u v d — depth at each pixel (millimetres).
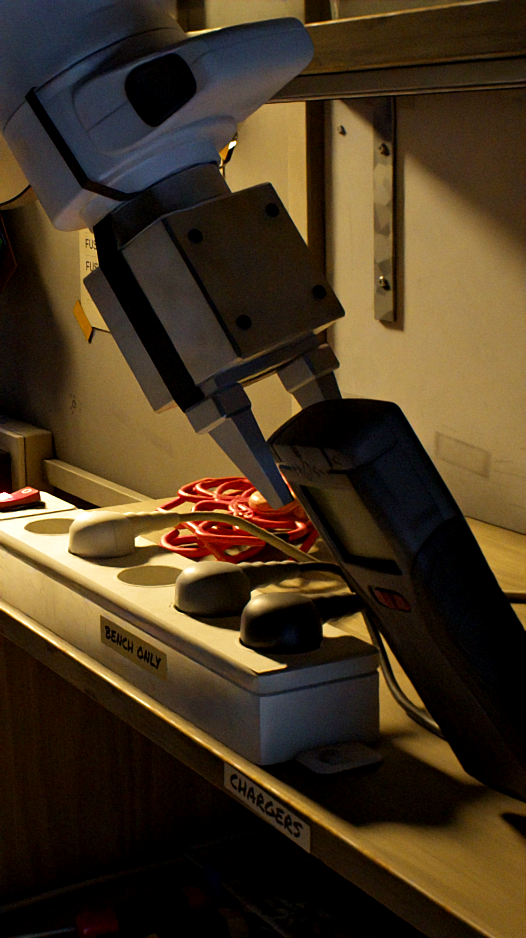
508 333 1064
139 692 813
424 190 1129
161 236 621
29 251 1814
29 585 942
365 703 729
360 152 1194
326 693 720
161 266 626
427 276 1137
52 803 1210
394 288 1172
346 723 727
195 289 616
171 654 780
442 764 706
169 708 789
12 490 1830
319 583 987
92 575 870
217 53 584
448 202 1106
